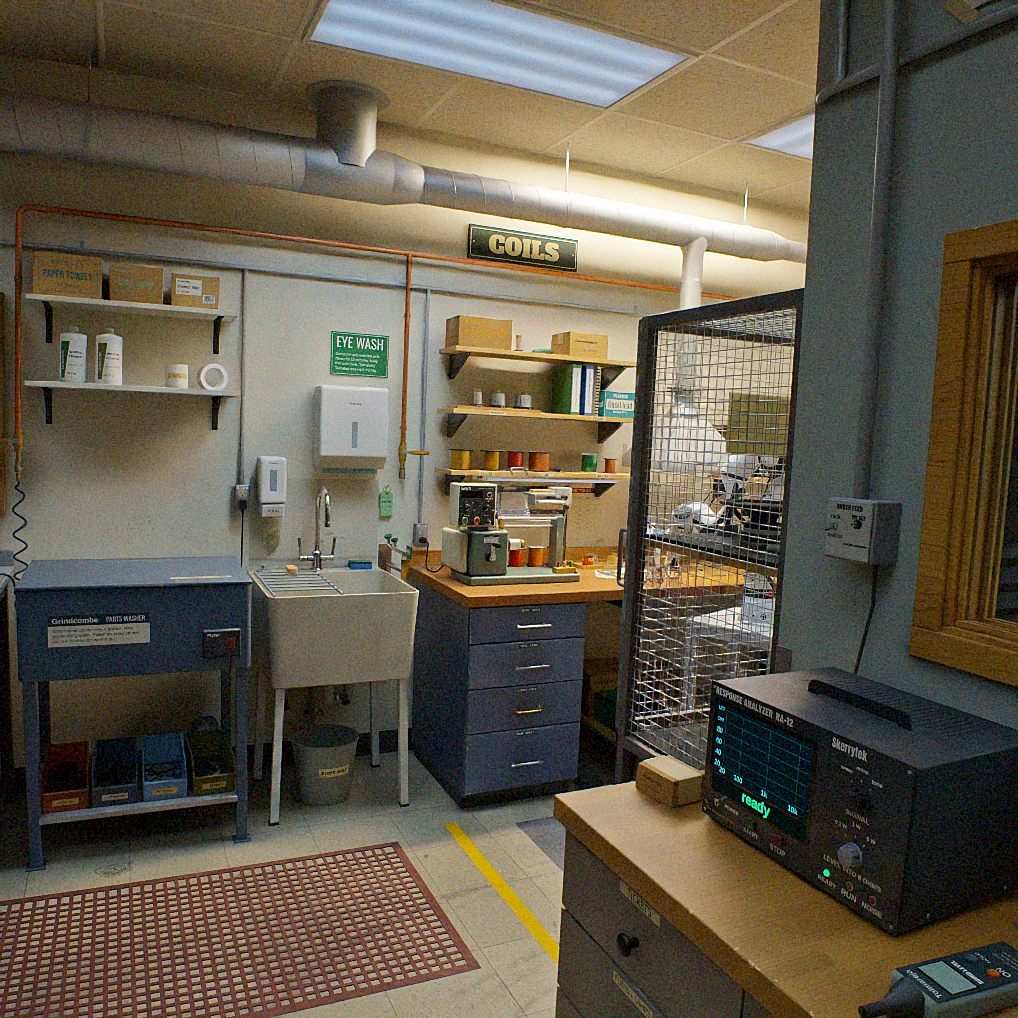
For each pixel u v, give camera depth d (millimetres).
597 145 3666
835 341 1422
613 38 2635
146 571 2897
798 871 1087
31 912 2395
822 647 1451
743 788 1184
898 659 1305
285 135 3095
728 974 941
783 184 4075
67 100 2772
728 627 3194
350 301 3519
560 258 3896
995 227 1134
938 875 970
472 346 3534
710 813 1249
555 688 3326
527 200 3515
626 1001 1166
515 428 3908
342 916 2493
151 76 3070
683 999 1045
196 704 3431
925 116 1248
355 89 3124
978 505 1209
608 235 4004
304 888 2630
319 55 2858
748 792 1175
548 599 3258
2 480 3016
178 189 3187
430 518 3779
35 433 3072
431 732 3542
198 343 3283
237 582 2802
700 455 3903
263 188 3319
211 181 3234
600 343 3795
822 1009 831
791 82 2902
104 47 2819
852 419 1390
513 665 3234
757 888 1065
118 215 3061
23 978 2101
